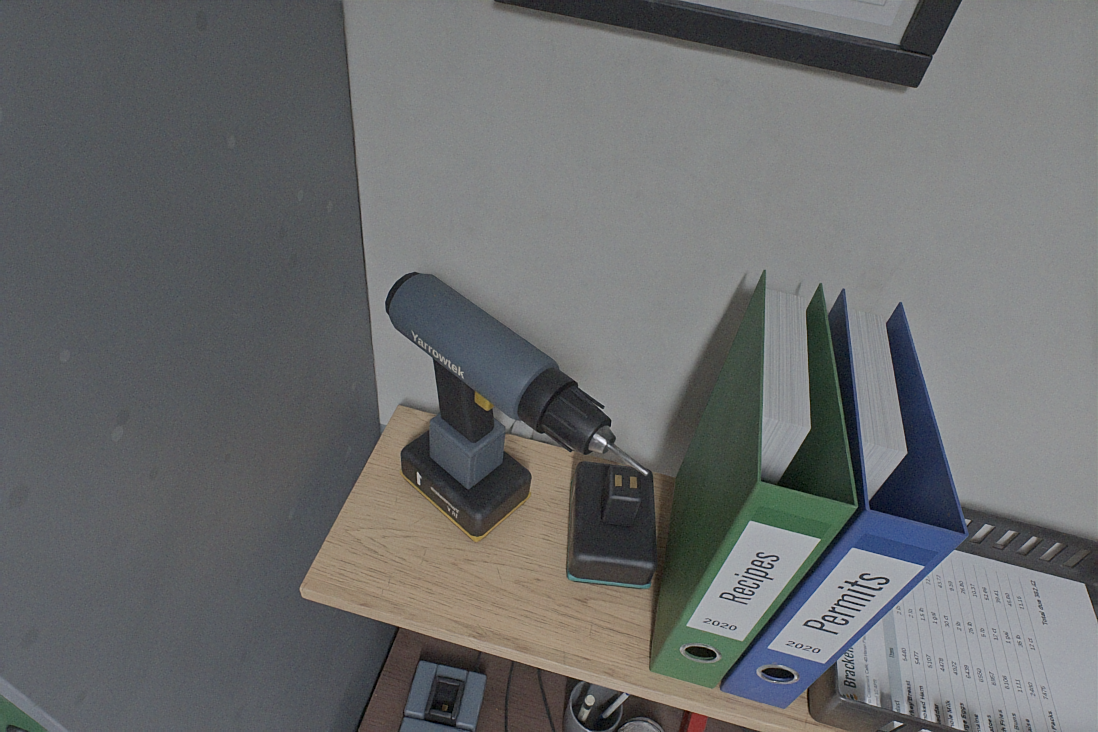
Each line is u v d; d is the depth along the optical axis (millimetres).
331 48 524
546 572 667
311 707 893
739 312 645
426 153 608
